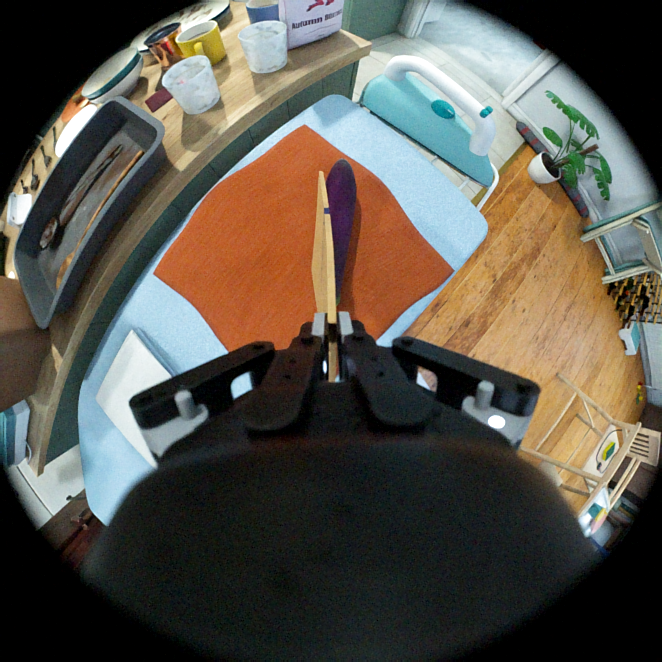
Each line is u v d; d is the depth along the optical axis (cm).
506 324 133.1
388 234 39.1
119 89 25.4
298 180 37.7
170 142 32.8
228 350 39.4
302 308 39.5
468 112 27.7
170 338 38.8
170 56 26.3
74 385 44.8
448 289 129.6
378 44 112.6
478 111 26.5
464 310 131.0
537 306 133.5
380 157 38.0
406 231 39.2
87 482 40.1
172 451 5.1
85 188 31.9
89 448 39.5
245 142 41.7
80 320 34.8
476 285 130.2
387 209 38.8
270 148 36.9
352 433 5.8
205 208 37.2
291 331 39.7
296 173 37.6
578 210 127.1
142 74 29.6
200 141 33.2
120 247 34.1
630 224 86.8
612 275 122.9
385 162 38.1
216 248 38.0
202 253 37.9
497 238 128.8
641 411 155.4
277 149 37.0
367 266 39.4
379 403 5.5
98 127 27.6
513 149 124.2
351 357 8.5
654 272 85.8
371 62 114.6
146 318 38.3
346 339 10.9
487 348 133.6
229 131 34.2
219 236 37.8
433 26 110.2
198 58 23.6
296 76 32.8
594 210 121.1
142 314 38.2
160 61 26.9
